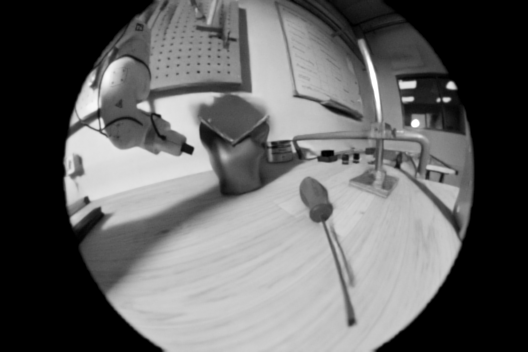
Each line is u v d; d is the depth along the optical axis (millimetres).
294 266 56
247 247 74
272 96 492
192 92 326
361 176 153
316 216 82
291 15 406
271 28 393
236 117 433
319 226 86
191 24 190
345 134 290
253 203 139
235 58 330
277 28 408
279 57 464
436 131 609
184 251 66
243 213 119
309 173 236
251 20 328
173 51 208
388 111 1262
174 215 115
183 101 318
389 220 68
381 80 1146
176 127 327
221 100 389
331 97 705
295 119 582
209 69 299
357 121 1023
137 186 275
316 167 279
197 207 136
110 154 194
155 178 313
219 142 140
